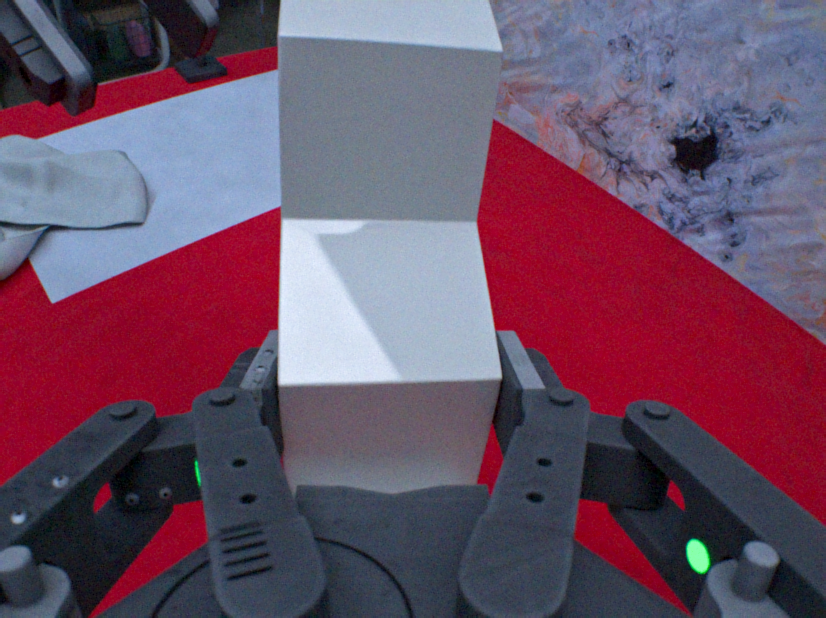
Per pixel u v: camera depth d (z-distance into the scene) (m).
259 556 0.060
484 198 0.604
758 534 0.074
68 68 0.140
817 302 0.488
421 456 0.143
